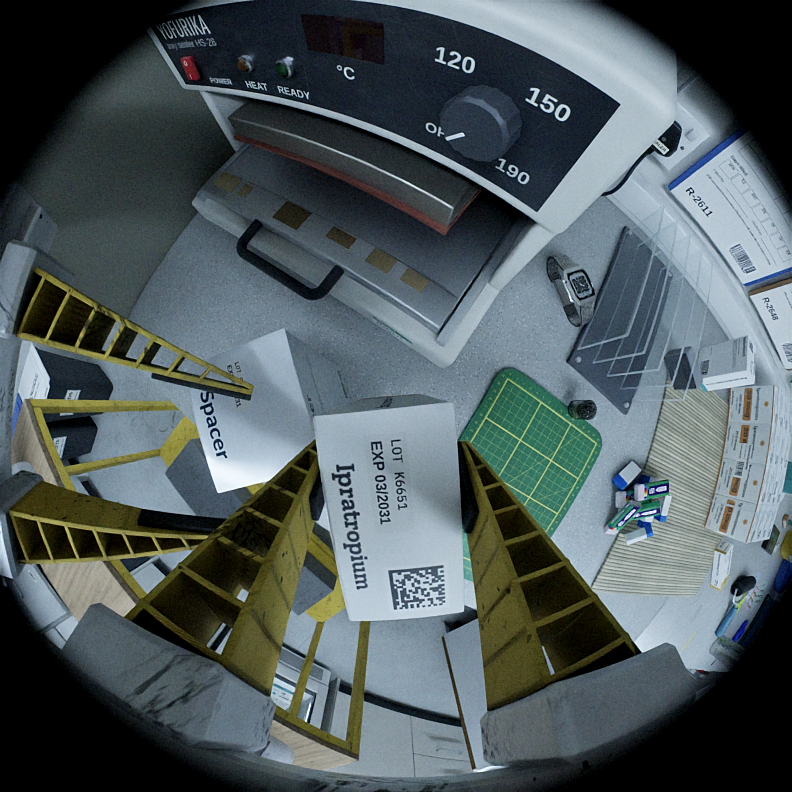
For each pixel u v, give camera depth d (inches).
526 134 3.61
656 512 10.49
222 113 7.75
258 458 5.31
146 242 10.60
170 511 46.25
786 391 10.44
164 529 2.66
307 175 9.99
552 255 12.62
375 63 3.45
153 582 38.18
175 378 2.74
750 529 8.23
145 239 10.43
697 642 11.74
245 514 2.10
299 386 5.41
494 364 12.29
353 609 2.80
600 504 12.13
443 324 10.32
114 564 13.05
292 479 2.86
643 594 11.76
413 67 3.28
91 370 42.73
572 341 12.44
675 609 11.90
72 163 4.57
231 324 12.11
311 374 6.67
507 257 8.33
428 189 6.81
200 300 12.12
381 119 4.95
